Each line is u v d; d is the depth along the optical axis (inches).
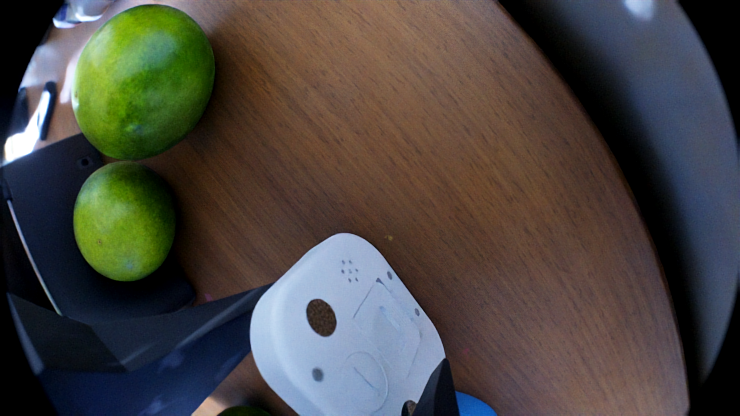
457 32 3.17
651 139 3.29
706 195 2.21
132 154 3.37
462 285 4.35
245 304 3.17
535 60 3.00
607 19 2.26
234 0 3.81
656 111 2.59
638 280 3.39
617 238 3.34
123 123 2.89
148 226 4.55
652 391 3.81
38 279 3.72
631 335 3.67
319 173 4.43
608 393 4.16
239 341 3.21
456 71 3.36
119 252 4.18
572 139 3.17
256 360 2.76
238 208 5.20
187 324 2.59
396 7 3.27
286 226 4.98
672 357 3.47
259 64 4.09
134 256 4.41
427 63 3.43
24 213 4.00
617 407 4.20
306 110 4.14
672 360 3.49
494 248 4.00
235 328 3.03
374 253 4.39
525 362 4.48
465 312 4.50
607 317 3.74
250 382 7.53
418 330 4.33
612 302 3.64
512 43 3.02
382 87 3.71
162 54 2.84
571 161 3.27
